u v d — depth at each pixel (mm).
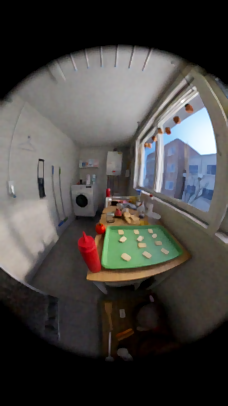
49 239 842
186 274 220
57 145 824
